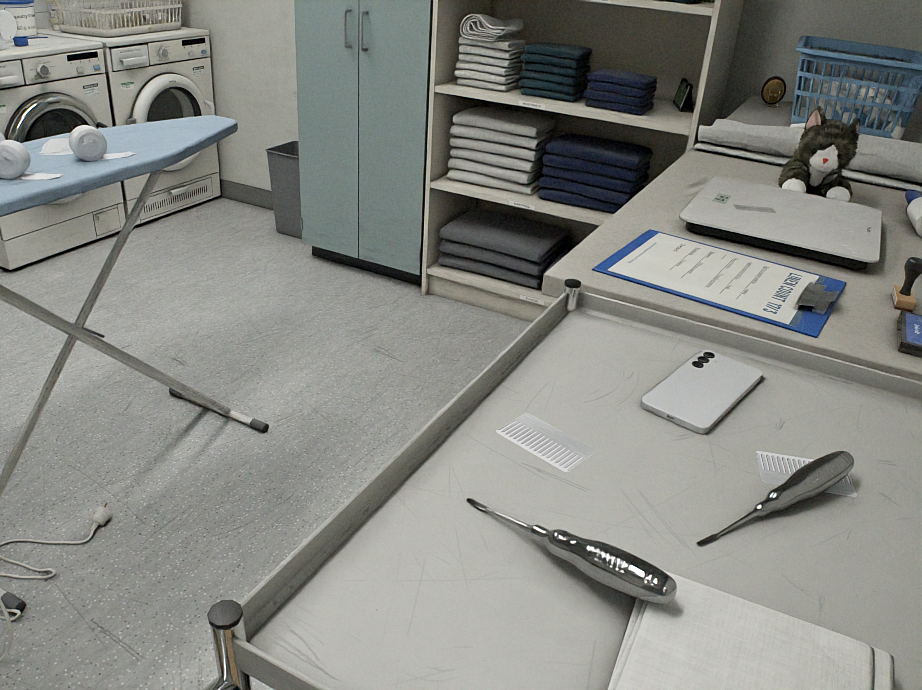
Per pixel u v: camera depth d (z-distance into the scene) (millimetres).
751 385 843
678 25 2632
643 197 1435
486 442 730
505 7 2894
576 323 966
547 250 2889
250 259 3304
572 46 2609
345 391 2426
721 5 2175
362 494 621
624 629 540
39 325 2671
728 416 797
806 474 671
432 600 553
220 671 499
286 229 3559
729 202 1351
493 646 520
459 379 2535
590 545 559
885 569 607
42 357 2482
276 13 3395
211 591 1669
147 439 2136
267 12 3415
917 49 2328
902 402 845
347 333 2767
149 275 3096
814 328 972
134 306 2846
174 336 2665
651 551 612
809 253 1194
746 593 577
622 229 1266
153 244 3387
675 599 537
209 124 1889
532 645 523
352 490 2005
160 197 3616
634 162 2551
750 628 517
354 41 2770
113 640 1533
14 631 1529
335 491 1997
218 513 1892
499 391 812
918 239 1336
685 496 676
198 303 2901
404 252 3053
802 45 2094
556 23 2829
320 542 579
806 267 1171
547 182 2727
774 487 695
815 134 1428
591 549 555
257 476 2029
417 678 493
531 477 687
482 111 2850
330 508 1938
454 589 564
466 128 2788
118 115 3271
